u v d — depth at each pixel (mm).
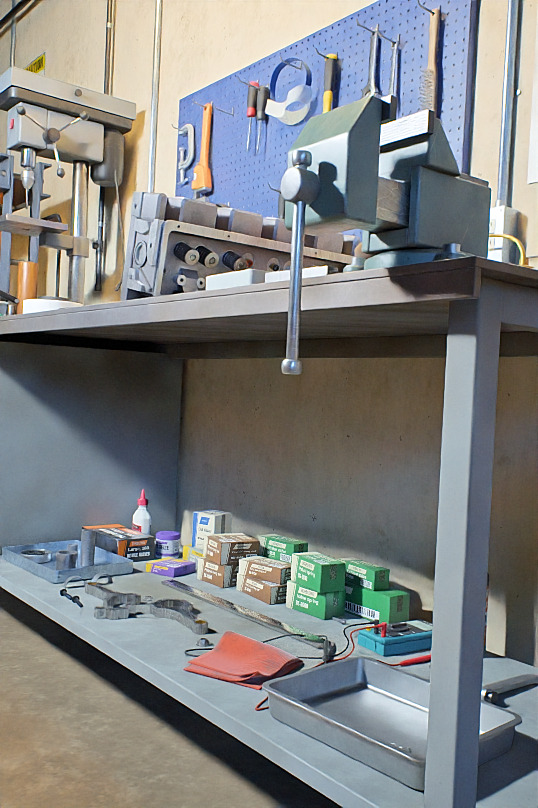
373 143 864
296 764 1134
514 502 1682
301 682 1325
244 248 1577
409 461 1917
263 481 2369
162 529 2667
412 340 1801
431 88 1834
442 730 924
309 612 1855
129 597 1876
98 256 3205
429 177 932
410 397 1919
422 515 1880
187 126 2672
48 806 1381
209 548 2129
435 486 1851
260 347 2250
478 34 1790
